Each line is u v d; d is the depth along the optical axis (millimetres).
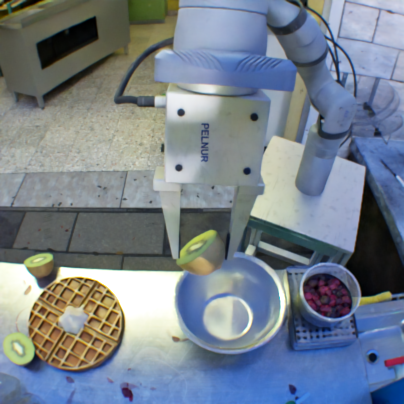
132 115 2505
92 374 436
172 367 455
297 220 843
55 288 525
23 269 559
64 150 2197
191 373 449
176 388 431
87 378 431
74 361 438
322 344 455
